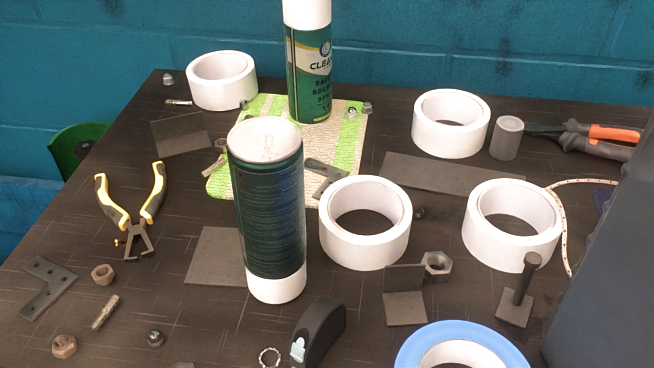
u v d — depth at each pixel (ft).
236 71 2.725
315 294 1.771
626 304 1.184
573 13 2.460
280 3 2.632
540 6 2.460
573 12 2.457
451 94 2.420
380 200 1.991
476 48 2.644
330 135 2.402
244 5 2.667
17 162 3.687
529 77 2.706
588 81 2.674
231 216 2.040
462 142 2.240
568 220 2.027
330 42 2.238
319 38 2.167
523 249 1.752
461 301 1.751
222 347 1.624
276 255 1.554
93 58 3.015
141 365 1.580
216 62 2.691
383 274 1.834
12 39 3.007
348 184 1.936
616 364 1.256
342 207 2.004
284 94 2.678
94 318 1.700
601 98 2.725
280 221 1.465
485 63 2.690
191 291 1.779
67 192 2.138
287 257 1.578
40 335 1.654
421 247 1.925
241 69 2.697
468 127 2.219
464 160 2.293
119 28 2.870
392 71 2.795
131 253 1.890
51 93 3.231
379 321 1.694
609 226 1.183
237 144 1.402
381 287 1.793
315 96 2.342
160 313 1.715
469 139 2.239
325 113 2.434
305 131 2.424
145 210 2.000
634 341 1.185
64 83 3.165
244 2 2.656
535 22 2.514
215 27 2.772
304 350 1.469
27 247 1.922
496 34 2.581
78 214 2.046
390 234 1.771
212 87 2.463
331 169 2.205
